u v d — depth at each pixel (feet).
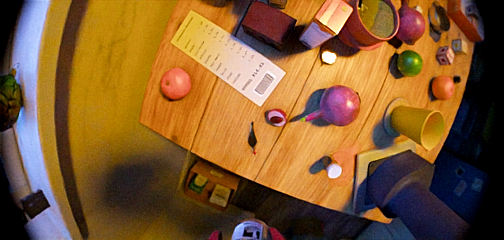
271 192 3.898
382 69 0.887
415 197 0.612
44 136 0.391
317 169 1.078
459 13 0.554
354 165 1.043
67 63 0.496
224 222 3.496
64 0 0.290
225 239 3.043
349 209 1.124
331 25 0.542
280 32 0.774
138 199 1.791
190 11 0.945
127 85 1.012
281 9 0.894
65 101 0.552
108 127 0.958
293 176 1.108
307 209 3.910
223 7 0.927
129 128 1.219
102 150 0.953
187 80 0.949
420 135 0.620
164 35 1.003
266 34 0.784
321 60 0.932
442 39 0.740
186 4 0.943
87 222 0.863
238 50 0.975
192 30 0.976
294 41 0.928
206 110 1.078
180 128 1.128
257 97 1.019
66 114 0.578
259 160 1.109
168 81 0.892
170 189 3.138
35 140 0.378
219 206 3.729
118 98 0.969
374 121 0.964
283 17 0.757
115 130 1.046
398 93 0.900
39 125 0.360
